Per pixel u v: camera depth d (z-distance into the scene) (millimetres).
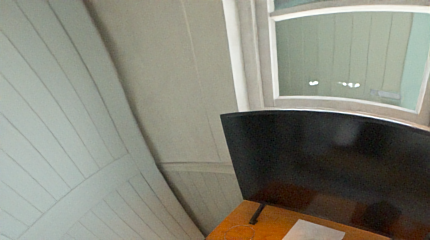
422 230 358
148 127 526
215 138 531
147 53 175
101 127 334
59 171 269
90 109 240
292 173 387
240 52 227
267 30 164
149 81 290
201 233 1298
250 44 205
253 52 233
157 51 175
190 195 932
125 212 663
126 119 408
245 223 540
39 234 255
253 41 195
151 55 185
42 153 179
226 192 796
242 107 410
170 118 468
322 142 288
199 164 651
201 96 362
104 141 388
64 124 194
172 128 518
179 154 655
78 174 354
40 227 256
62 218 344
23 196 172
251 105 430
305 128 273
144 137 591
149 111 436
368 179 319
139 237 793
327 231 508
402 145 226
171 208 943
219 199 868
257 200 532
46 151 189
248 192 514
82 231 457
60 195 310
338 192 382
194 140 560
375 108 344
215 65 250
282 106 428
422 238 377
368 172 305
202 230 1335
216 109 413
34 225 231
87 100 206
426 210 310
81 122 245
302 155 333
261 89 374
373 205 369
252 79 332
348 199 387
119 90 276
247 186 491
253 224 529
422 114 297
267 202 522
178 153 651
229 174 679
